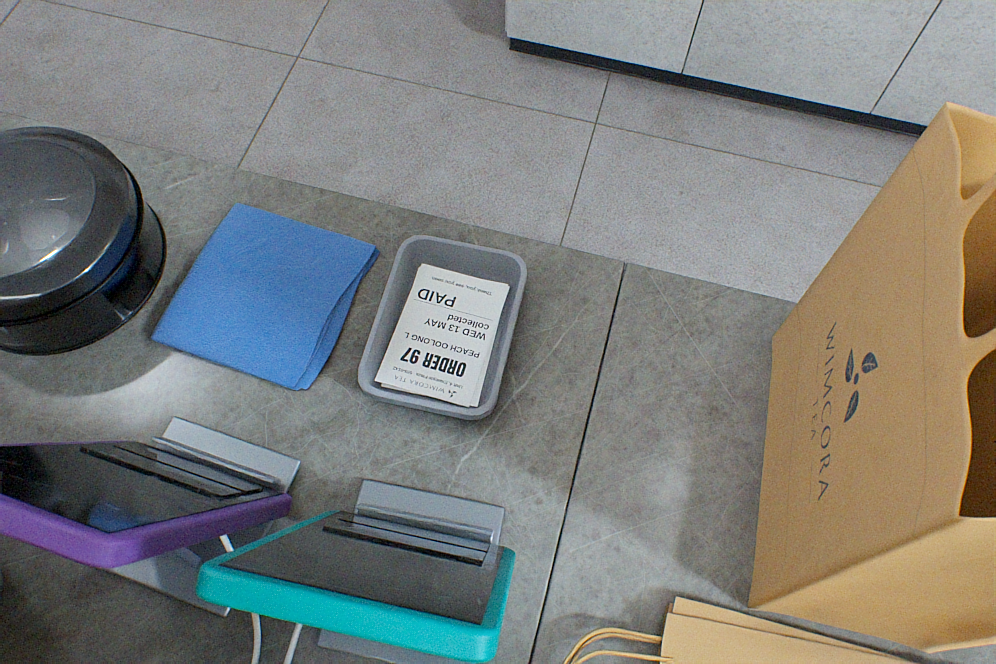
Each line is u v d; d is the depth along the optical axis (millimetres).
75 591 536
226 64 1992
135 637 523
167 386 606
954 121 399
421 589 365
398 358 612
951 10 1541
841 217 1806
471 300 637
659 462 584
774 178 1855
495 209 1801
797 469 508
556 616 533
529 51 2023
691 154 1884
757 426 599
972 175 422
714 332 635
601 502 570
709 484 577
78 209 578
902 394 380
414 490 565
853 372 447
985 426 511
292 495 568
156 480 464
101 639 522
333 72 1986
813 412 502
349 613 323
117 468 463
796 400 544
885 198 450
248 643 522
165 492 442
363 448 586
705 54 1796
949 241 367
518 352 624
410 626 321
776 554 516
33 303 554
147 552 363
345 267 650
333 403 602
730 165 1870
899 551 354
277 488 557
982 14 1531
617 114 1938
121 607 532
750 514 567
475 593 379
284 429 591
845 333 477
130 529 358
